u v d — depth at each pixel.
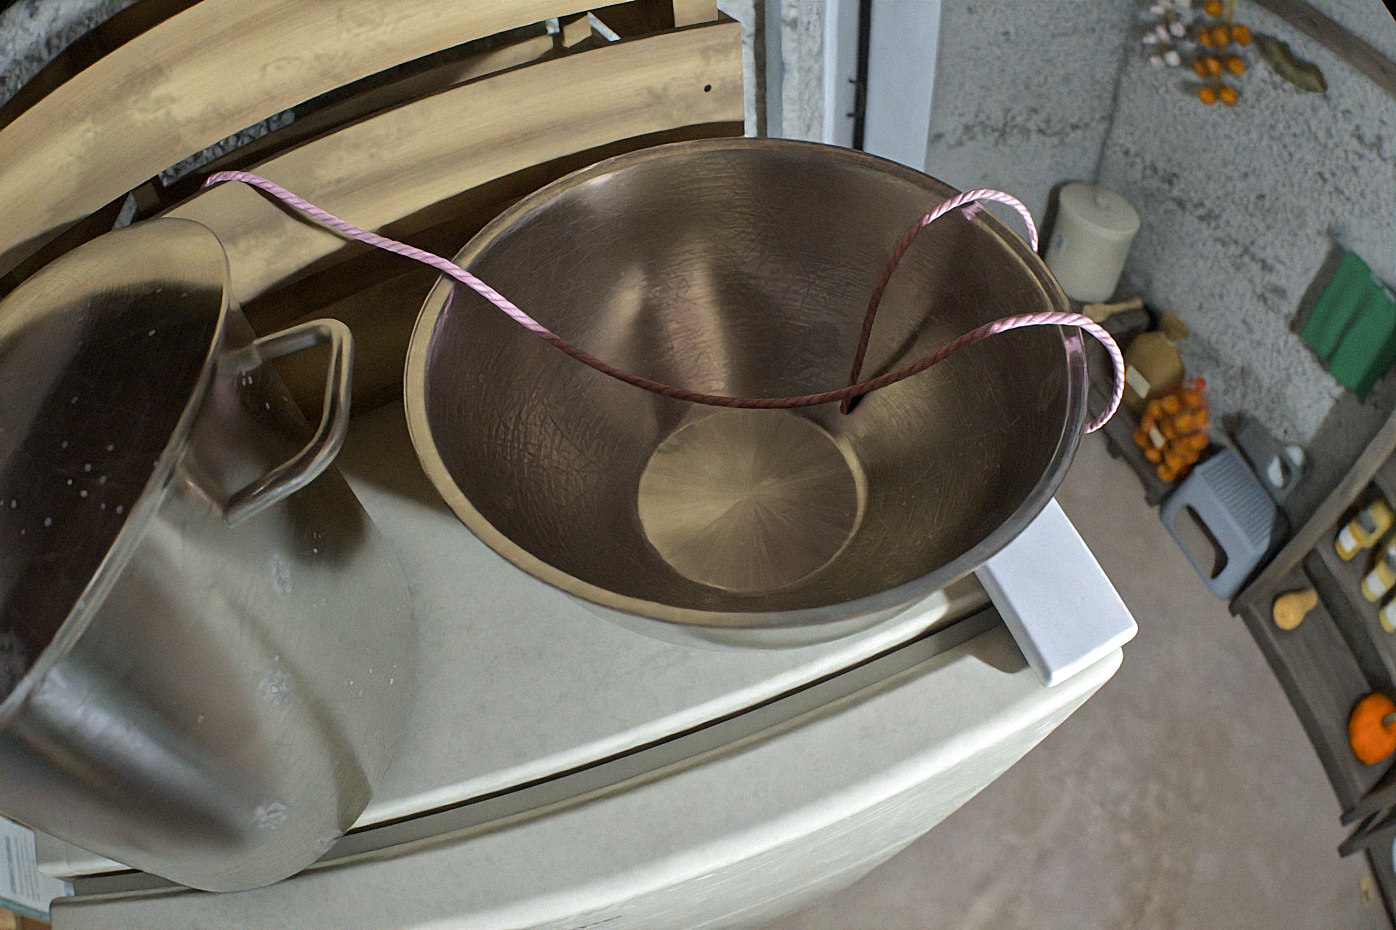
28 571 0.124
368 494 0.388
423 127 0.309
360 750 0.264
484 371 0.321
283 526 0.217
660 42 0.323
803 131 0.875
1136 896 1.388
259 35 0.236
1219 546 1.951
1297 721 1.566
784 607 0.318
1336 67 1.065
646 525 0.363
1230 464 1.862
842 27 1.538
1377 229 1.157
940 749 0.293
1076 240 2.052
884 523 0.342
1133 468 2.155
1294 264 1.505
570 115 0.337
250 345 0.218
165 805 0.177
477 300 0.313
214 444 0.180
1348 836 1.304
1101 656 0.297
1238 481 1.821
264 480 0.186
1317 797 1.410
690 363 0.399
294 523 0.225
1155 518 2.037
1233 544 1.746
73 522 0.134
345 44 0.260
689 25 0.327
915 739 0.296
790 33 0.739
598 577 0.310
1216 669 1.717
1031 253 0.285
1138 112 1.872
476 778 0.293
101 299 0.175
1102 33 1.715
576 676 0.320
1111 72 1.844
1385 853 1.140
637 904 0.300
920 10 1.540
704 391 0.401
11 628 0.117
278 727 0.215
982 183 2.082
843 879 0.825
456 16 0.273
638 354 0.390
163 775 0.171
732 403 0.328
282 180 0.295
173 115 0.241
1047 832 1.536
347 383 0.206
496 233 0.316
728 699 0.311
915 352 0.360
